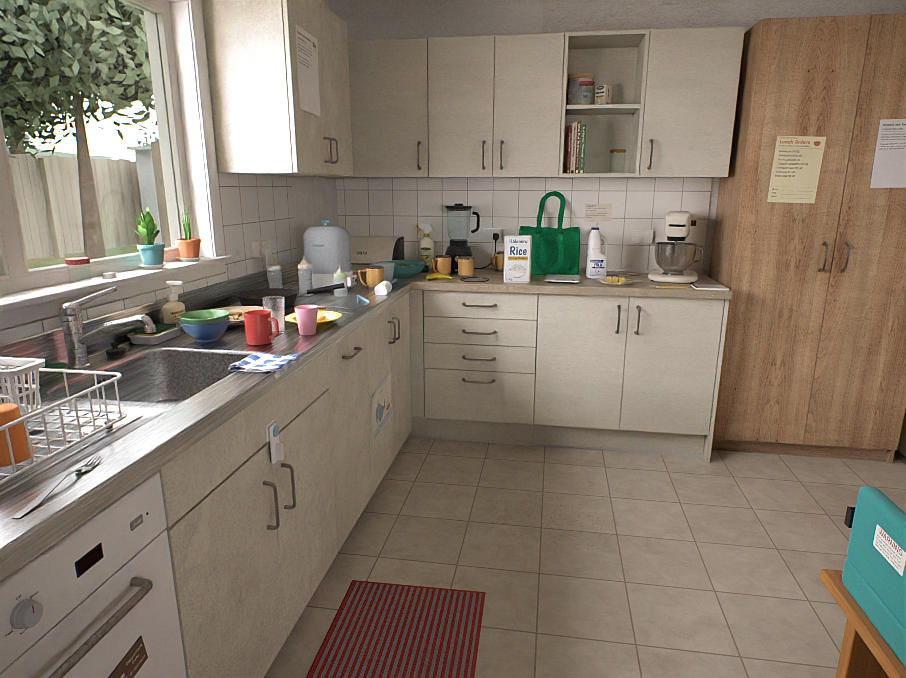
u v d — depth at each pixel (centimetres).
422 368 317.3
